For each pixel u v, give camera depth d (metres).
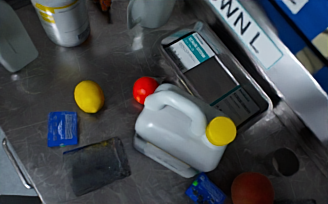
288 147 0.593
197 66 0.622
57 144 0.507
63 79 0.561
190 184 0.532
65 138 0.513
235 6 0.202
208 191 0.521
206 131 0.364
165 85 0.405
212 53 0.630
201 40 0.638
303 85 0.188
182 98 0.343
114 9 0.638
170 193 0.520
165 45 0.615
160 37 0.586
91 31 0.609
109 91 0.569
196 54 0.622
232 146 0.573
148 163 0.532
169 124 0.380
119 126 0.547
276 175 0.549
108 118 0.549
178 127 0.380
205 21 0.649
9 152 0.604
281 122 0.610
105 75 0.579
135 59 0.603
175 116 0.385
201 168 0.390
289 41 0.192
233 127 0.359
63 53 0.580
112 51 0.601
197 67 0.621
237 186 0.495
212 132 0.352
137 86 0.536
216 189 0.524
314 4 0.173
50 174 0.497
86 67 0.578
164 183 0.525
